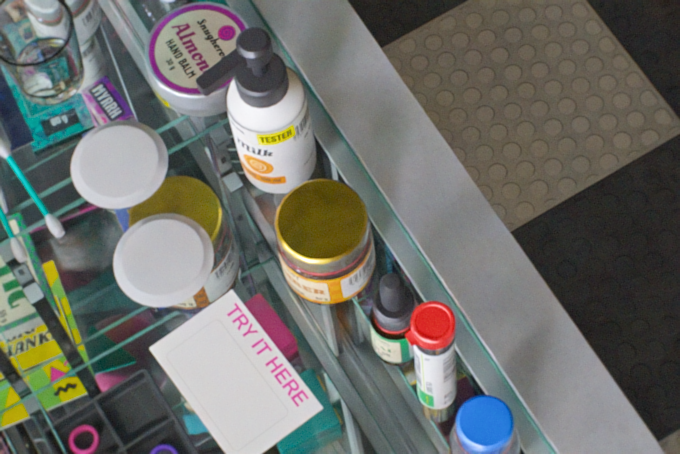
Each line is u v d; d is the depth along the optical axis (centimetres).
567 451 84.4
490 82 202.9
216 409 86.8
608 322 188.5
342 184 85.6
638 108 199.8
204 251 90.3
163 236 90.8
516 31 205.7
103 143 93.6
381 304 82.3
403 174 91.8
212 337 88.5
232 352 88.1
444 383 80.3
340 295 87.6
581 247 192.7
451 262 89.3
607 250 192.2
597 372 86.0
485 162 198.3
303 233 84.6
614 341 187.4
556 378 86.1
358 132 93.1
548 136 199.1
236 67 81.3
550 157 197.9
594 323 188.5
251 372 87.5
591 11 206.1
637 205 194.4
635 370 185.8
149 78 94.5
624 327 188.1
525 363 86.6
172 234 90.8
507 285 88.5
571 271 191.5
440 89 203.0
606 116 199.7
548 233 193.7
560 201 195.4
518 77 202.9
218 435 86.2
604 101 200.6
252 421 86.3
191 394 87.2
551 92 201.7
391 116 93.4
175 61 93.3
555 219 194.4
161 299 89.4
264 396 86.9
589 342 187.6
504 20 206.5
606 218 194.0
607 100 200.6
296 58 95.5
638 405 184.0
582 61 203.1
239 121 85.7
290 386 87.0
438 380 79.7
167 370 87.9
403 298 81.2
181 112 94.5
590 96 201.0
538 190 196.2
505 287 88.5
